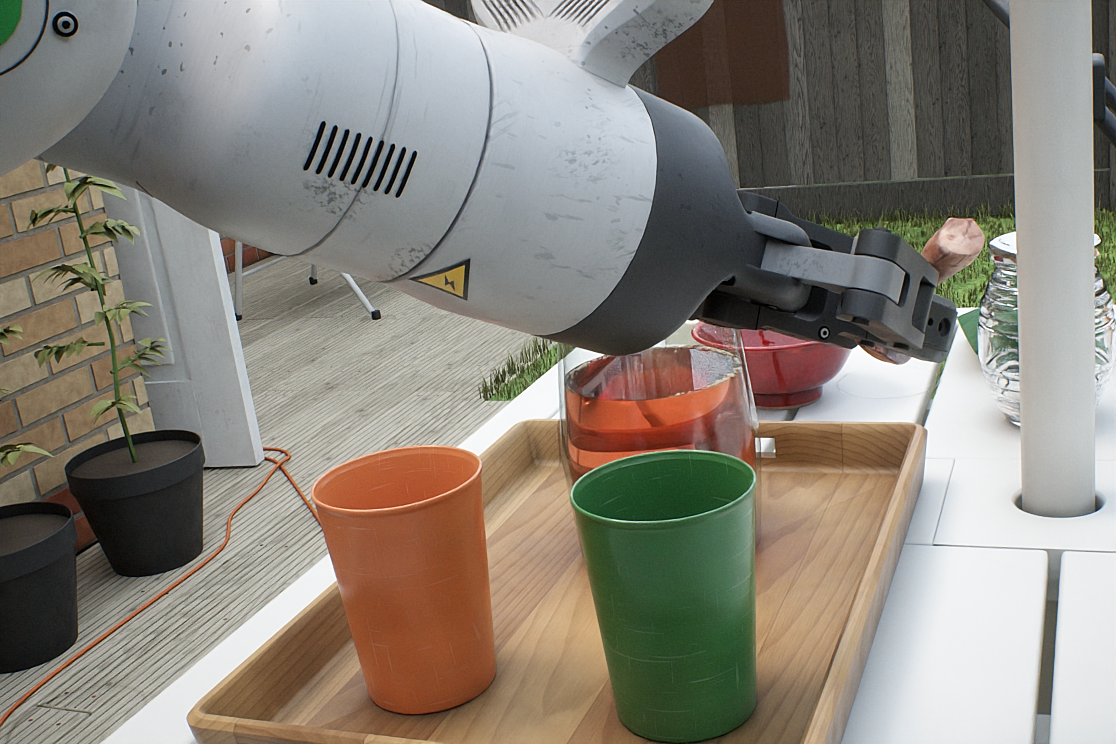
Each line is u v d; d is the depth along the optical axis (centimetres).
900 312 36.6
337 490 57.3
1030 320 66.0
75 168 30.5
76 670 221.3
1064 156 62.6
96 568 263.5
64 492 269.0
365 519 52.3
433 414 334.3
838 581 62.7
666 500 54.7
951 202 484.2
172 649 225.4
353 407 348.7
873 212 495.9
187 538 258.4
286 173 27.9
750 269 35.7
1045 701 72.1
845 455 75.5
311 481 297.5
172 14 29.2
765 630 59.1
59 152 30.1
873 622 56.8
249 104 27.2
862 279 35.0
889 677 55.2
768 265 36.3
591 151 31.9
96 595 250.6
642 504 54.7
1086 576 61.5
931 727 51.3
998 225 454.0
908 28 470.3
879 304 35.0
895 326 36.4
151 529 252.1
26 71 22.4
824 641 57.5
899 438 74.2
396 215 29.7
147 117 29.5
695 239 34.3
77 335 272.7
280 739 50.5
